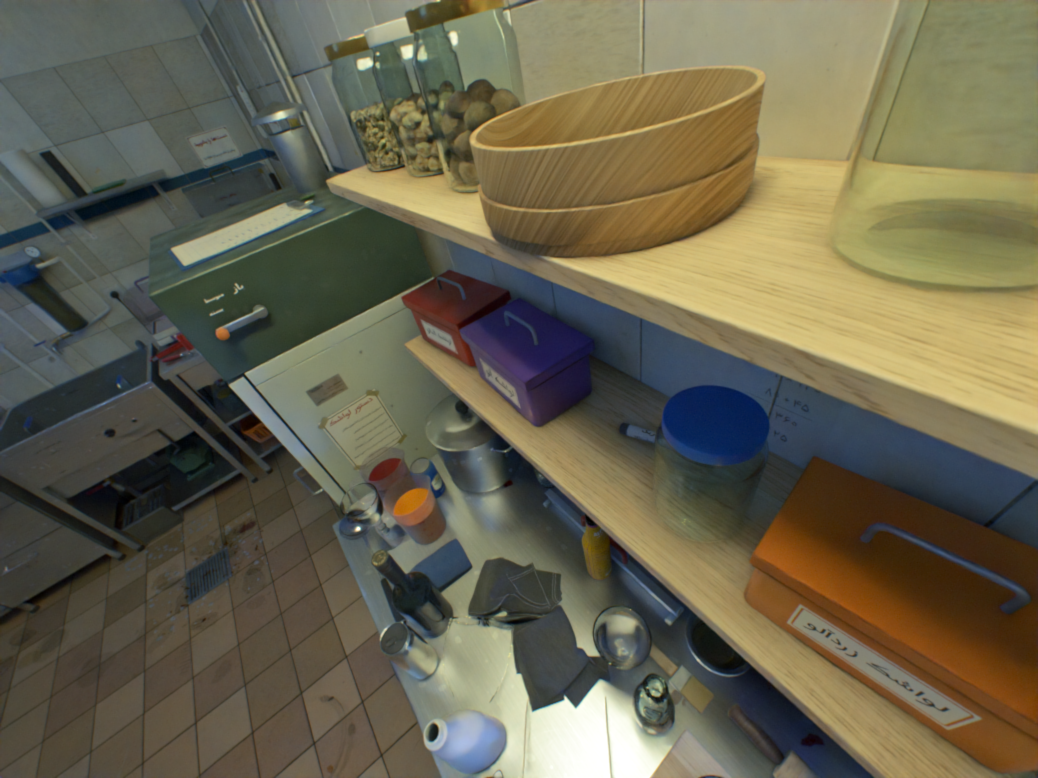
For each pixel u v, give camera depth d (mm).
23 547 2019
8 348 2099
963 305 177
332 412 1086
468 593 917
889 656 302
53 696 1852
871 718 332
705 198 258
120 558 2348
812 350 176
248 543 2256
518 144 383
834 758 620
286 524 2298
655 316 239
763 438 364
